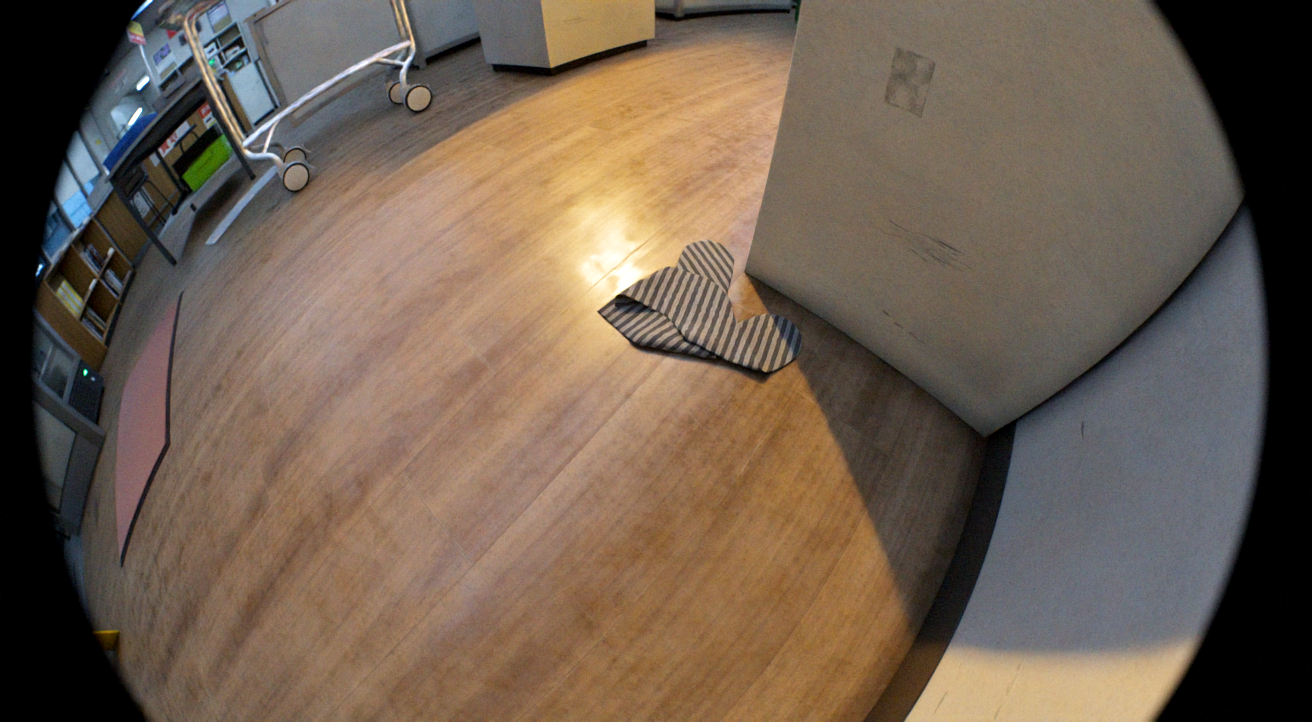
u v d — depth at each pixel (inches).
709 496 14.93
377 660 10.36
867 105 9.95
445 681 10.41
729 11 74.43
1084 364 8.53
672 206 24.29
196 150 32.87
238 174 47.89
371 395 17.28
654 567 13.48
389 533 13.65
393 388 17.51
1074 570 5.19
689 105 33.92
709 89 36.92
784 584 12.90
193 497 12.39
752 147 29.05
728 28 61.76
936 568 12.40
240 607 9.65
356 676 9.65
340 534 13.30
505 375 17.89
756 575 13.17
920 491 14.40
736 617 12.32
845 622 11.78
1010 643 5.93
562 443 16.15
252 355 18.86
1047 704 2.78
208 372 18.08
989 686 5.36
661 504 14.80
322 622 10.75
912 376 17.14
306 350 18.93
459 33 58.33
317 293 21.63
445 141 32.32
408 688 9.91
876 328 17.02
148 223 42.73
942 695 6.91
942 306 13.31
